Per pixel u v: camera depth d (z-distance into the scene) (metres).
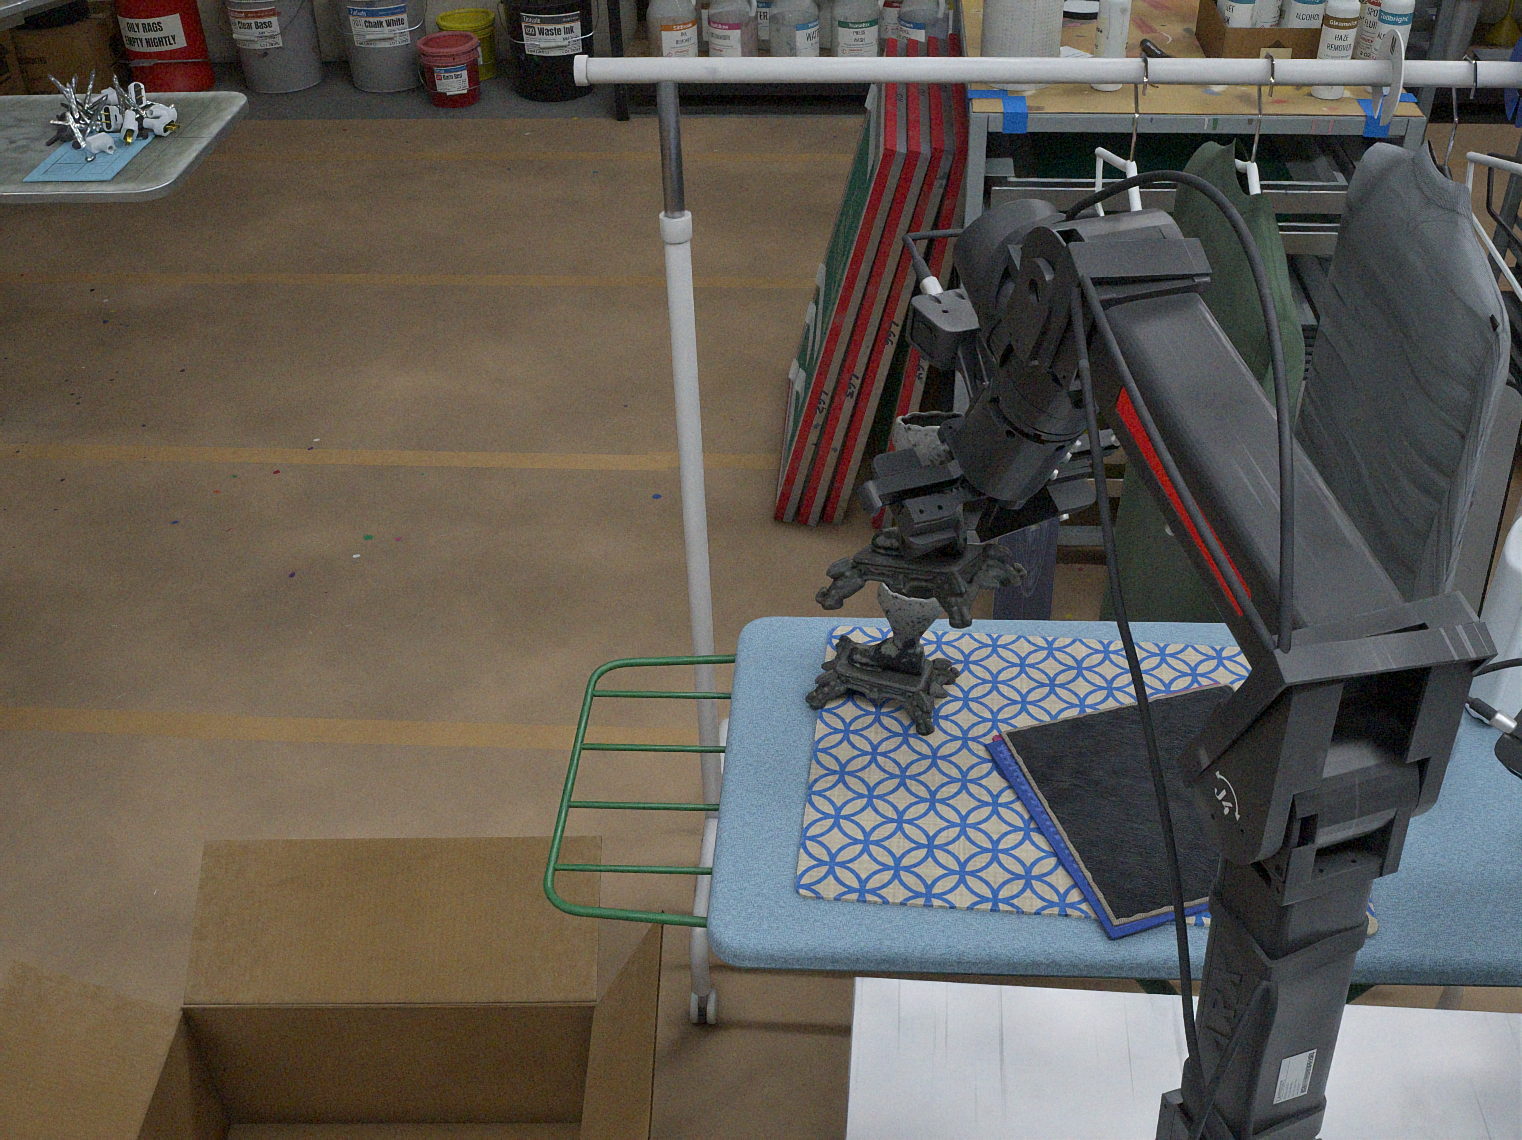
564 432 3.293
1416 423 1.527
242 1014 1.808
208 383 3.511
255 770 2.479
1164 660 1.291
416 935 1.831
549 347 3.602
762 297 3.779
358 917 1.841
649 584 2.852
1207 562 0.633
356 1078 1.885
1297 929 0.645
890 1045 0.964
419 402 3.413
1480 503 2.385
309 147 4.680
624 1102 1.556
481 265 3.970
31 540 3.023
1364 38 2.351
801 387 3.044
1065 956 1.053
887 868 1.114
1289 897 0.623
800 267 3.908
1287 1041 0.686
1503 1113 0.911
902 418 0.917
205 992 1.810
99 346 3.674
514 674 2.656
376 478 3.168
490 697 2.609
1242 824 0.615
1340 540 0.602
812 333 3.102
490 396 3.426
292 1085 1.896
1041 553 2.587
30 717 2.596
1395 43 1.416
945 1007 0.986
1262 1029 0.657
